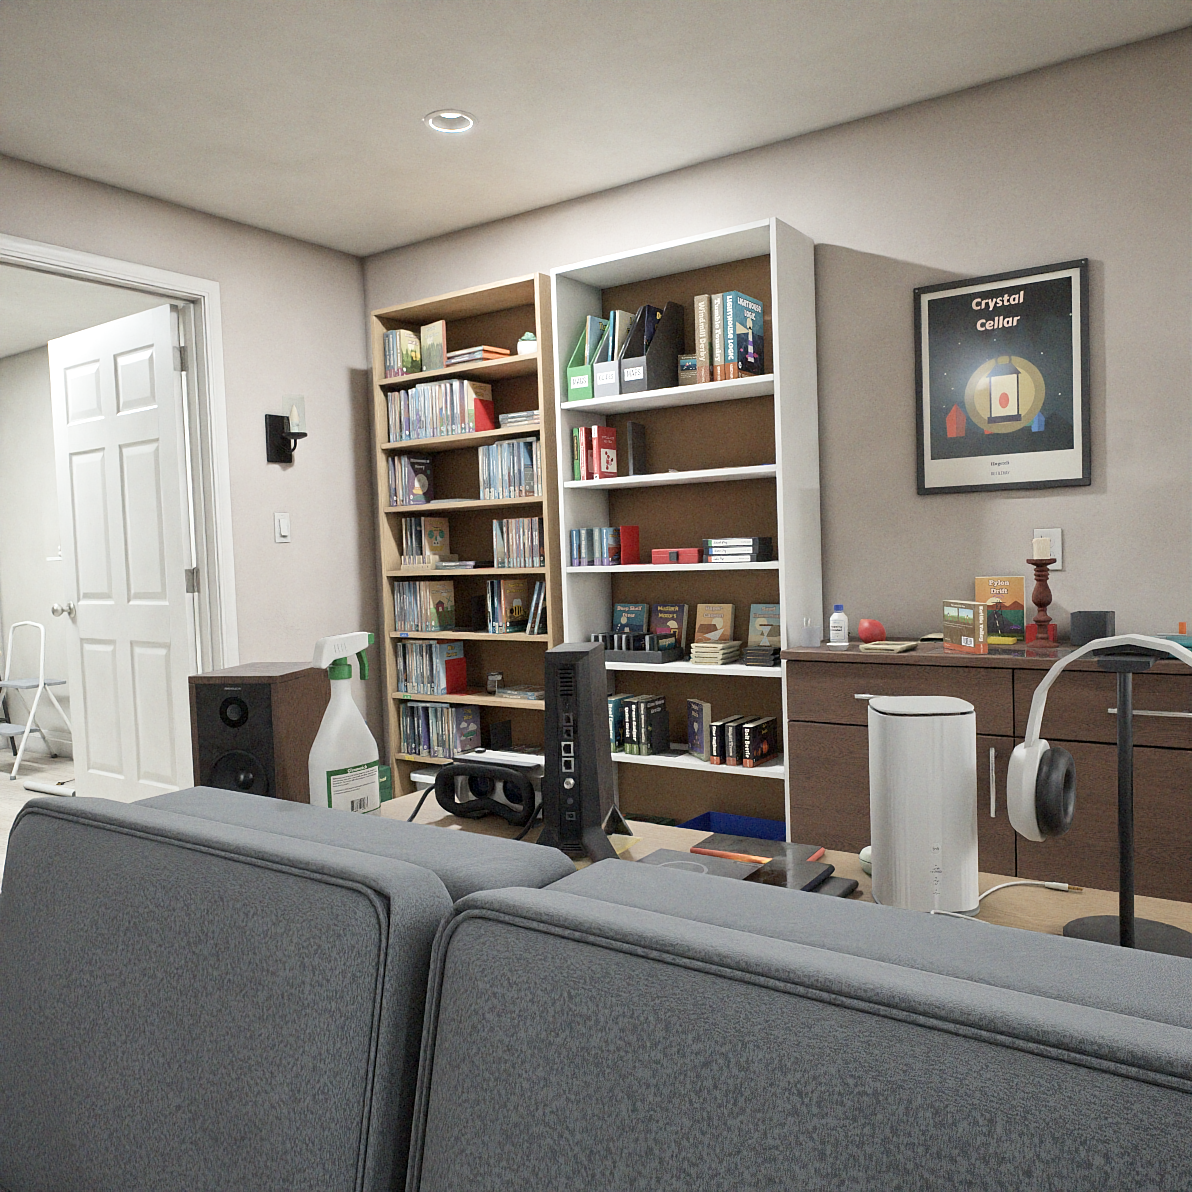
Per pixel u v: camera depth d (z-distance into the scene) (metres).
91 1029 0.963
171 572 3.741
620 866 0.944
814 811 2.740
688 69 2.658
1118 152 2.630
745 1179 0.592
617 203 3.504
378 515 4.265
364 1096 0.805
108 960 0.964
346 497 4.157
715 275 3.276
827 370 3.111
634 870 0.931
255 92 2.702
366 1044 0.809
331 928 0.830
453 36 2.446
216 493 3.641
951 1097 0.540
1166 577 2.626
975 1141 0.527
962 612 2.567
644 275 3.369
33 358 5.784
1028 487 2.785
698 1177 0.610
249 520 3.769
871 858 1.070
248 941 0.877
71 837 1.070
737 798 3.344
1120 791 0.871
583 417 3.439
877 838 1.030
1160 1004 0.632
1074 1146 0.506
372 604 4.274
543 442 3.375
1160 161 2.578
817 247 3.106
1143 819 2.287
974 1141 0.527
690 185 3.340
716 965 0.657
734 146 3.185
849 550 3.106
